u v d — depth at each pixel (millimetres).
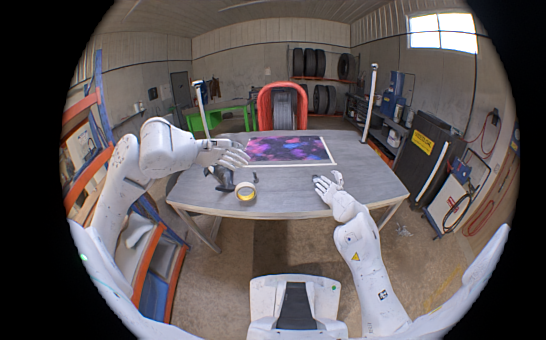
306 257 982
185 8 1102
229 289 680
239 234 1158
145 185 157
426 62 1033
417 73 1337
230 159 361
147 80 1734
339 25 3111
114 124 970
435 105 1136
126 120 1244
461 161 535
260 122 1599
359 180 662
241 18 2689
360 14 2085
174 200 517
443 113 1001
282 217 561
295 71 3346
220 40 3275
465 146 612
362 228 239
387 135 2136
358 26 2650
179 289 512
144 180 151
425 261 604
